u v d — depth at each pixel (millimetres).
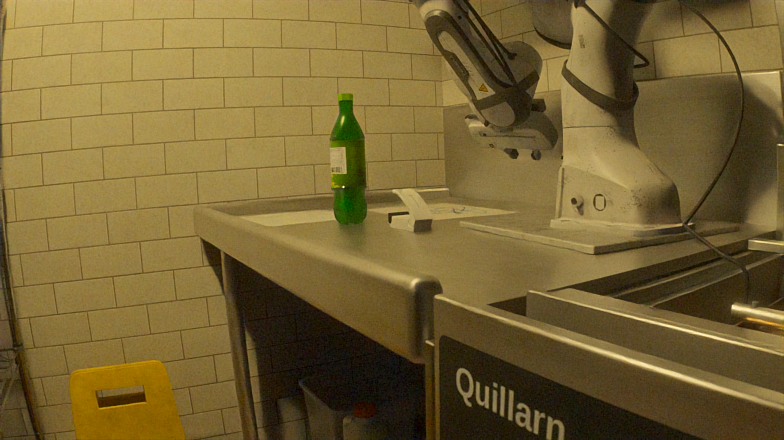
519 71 944
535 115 1094
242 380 1260
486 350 329
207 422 1327
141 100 1188
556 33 799
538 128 1077
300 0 1345
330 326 1470
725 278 559
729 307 573
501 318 315
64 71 1090
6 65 1018
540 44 1202
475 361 339
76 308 1154
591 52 707
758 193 755
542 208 1135
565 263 557
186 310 1284
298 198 1347
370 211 1215
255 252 758
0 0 947
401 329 410
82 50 1105
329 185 1433
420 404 1632
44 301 1115
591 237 656
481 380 334
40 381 1115
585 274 501
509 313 322
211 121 1274
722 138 807
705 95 825
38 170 1086
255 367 1379
